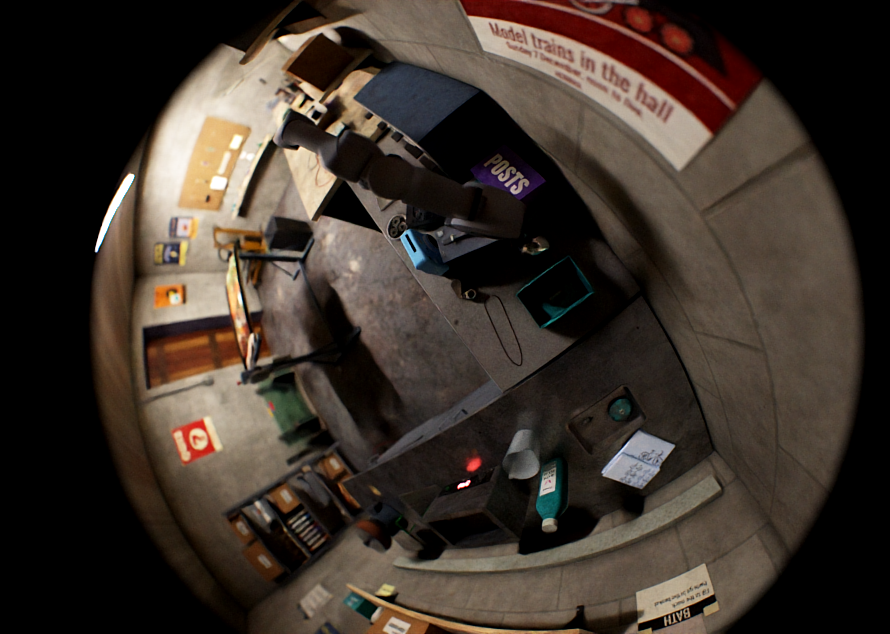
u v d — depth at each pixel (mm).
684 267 250
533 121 296
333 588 725
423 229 648
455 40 163
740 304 159
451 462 750
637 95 98
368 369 1962
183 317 1365
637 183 221
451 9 87
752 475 196
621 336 515
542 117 264
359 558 1092
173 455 649
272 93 862
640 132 139
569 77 137
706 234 162
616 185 271
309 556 1134
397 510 941
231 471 1221
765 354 134
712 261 178
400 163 251
